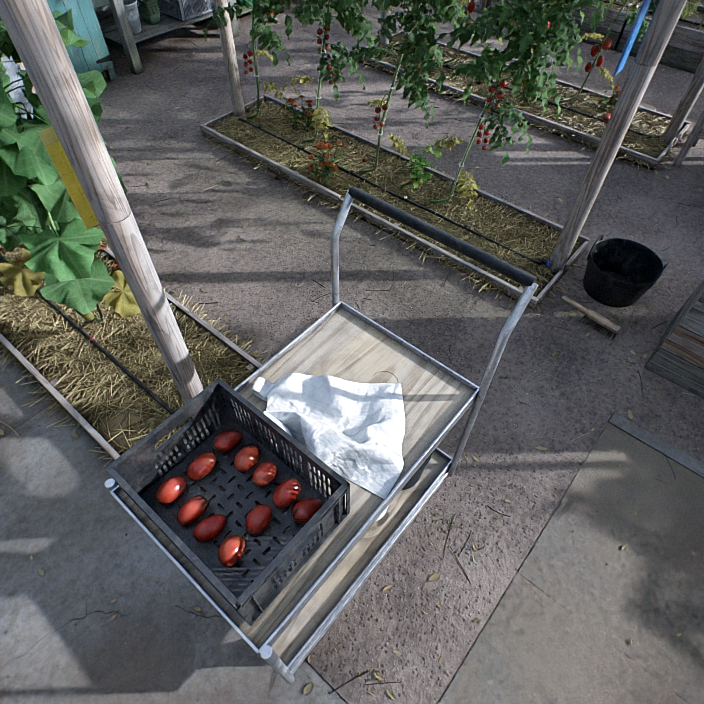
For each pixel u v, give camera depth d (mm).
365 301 2391
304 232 2709
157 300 1368
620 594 1598
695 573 1639
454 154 3217
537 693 1431
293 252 2607
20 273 2036
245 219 2775
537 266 2470
